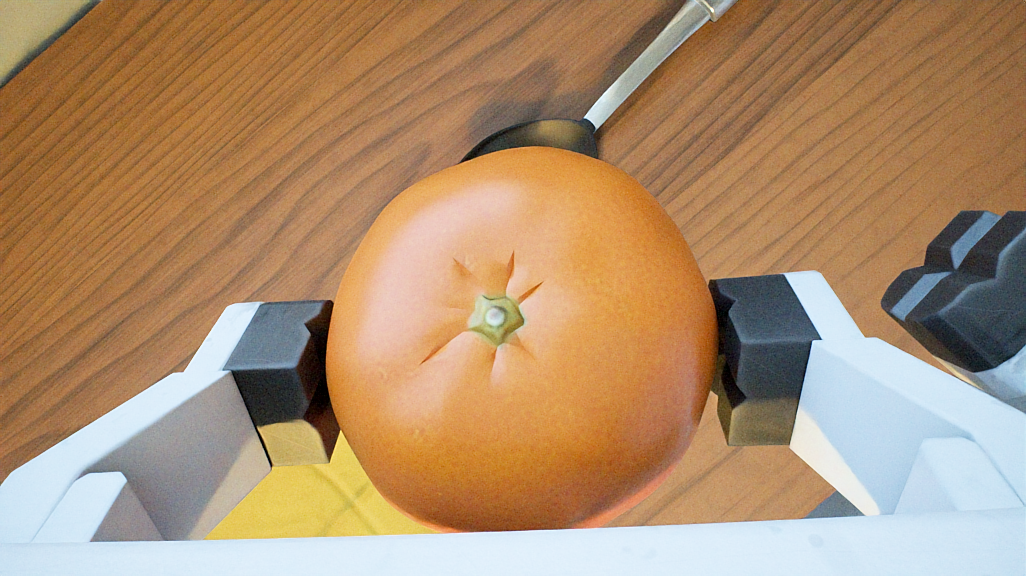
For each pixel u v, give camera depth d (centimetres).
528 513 7.4
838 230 35.4
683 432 7.8
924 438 6.2
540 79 36.5
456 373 7.2
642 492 8.0
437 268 7.5
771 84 36.0
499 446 7.1
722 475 35.0
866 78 35.8
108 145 37.4
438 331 7.4
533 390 7.1
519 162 8.1
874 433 7.3
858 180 35.5
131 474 7.2
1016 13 35.6
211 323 36.6
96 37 37.8
